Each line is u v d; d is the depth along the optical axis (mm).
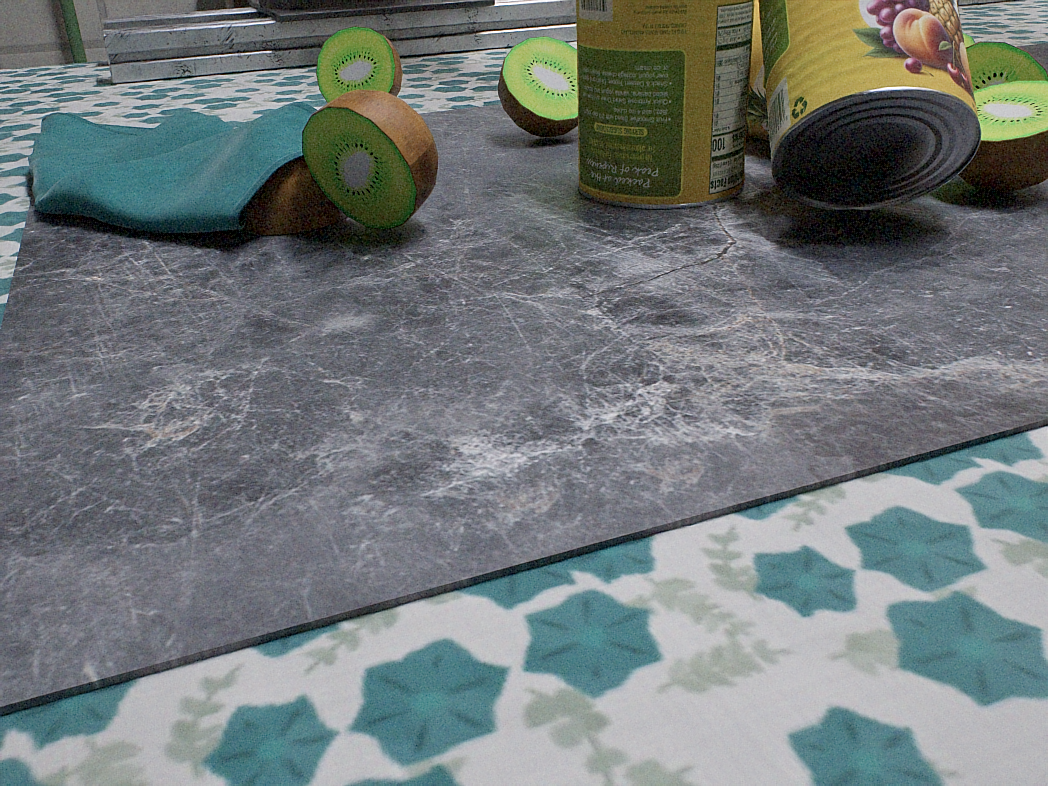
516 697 166
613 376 272
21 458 243
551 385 268
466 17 900
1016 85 421
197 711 165
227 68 842
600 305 320
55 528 214
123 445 247
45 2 1770
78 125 604
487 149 533
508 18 915
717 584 191
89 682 170
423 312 320
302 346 299
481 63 843
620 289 332
